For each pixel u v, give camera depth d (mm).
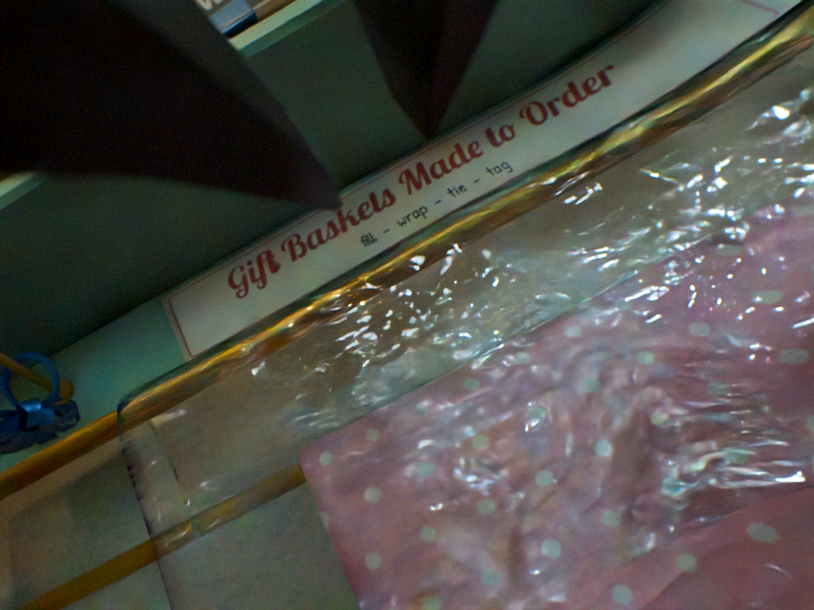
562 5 312
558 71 348
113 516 445
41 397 378
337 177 357
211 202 331
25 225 289
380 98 314
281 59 267
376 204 352
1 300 327
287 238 363
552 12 312
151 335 369
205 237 354
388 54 59
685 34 328
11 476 263
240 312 354
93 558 437
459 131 353
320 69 281
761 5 320
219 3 635
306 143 56
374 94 310
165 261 358
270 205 353
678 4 336
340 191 364
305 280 347
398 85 64
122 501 447
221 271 370
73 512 457
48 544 454
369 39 62
